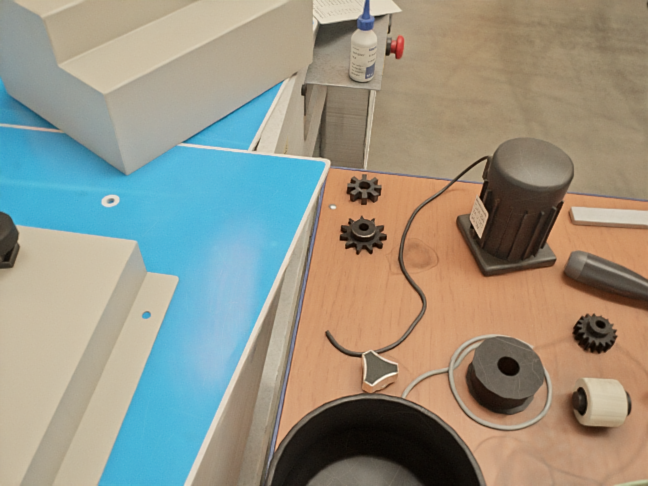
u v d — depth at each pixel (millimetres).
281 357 1168
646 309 600
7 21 589
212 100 663
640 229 674
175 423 442
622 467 492
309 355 553
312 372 541
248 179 620
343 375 540
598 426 515
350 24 959
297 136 845
